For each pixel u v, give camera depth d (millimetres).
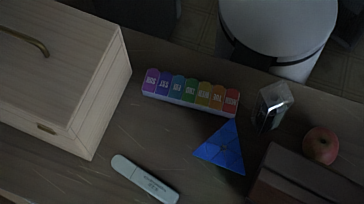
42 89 595
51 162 707
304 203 512
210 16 1688
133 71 774
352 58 1601
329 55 1608
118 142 719
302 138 717
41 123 602
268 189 536
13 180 696
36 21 642
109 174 697
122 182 691
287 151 536
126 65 727
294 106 741
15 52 620
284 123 728
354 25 1483
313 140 658
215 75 768
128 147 715
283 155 534
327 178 522
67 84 598
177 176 694
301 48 931
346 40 1567
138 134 725
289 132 722
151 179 676
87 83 598
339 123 727
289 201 532
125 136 723
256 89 755
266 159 534
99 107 665
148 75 741
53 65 610
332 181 520
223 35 1015
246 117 734
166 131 726
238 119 733
